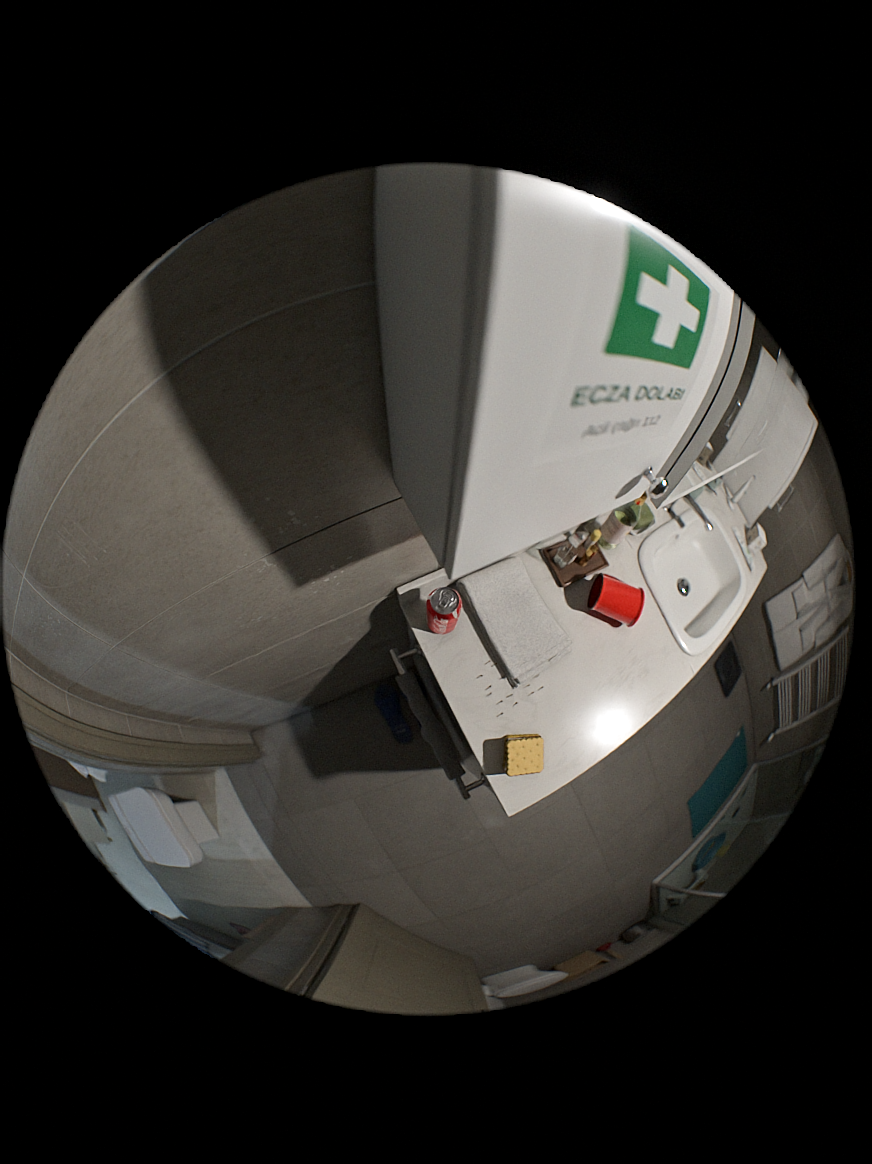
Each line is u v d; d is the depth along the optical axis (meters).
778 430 0.427
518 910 1.044
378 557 0.561
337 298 0.168
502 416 0.170
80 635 0.271
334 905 1.054
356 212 0.077
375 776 1.375
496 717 0.671
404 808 1.320
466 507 0.243
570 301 0.099
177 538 0.299
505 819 1.294
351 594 0.635
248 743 1.341
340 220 0.082
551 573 0.784
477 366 0.134
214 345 0.150
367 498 0.417
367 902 1.084
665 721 1.430
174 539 0.297
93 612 0.272
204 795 1.252
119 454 0.164
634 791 1.297
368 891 1.119
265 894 1.019
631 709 0.666
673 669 0.696
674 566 0.950
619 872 1.076
